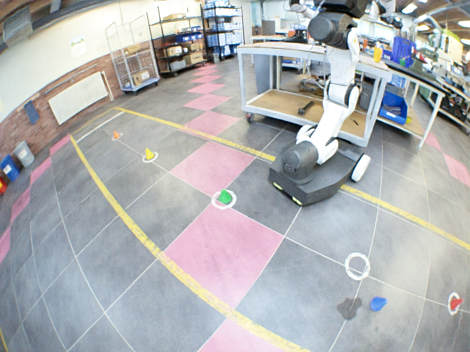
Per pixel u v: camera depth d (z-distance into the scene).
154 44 3.613
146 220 1.093
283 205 1.110
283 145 1.551
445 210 0.851
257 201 1.149
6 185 1.573
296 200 1.090
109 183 1.379
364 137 1.238
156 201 1.204
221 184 1.277
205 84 3.111
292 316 0.654
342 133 1.317
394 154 1.379
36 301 0.540
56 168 1.695
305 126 1.388
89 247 0.935
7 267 0.620
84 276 0.783
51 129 2.433
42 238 0.945
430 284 0.547
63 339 0.429
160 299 0.738
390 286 0.641
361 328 0.535
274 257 0.880
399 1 2.265
